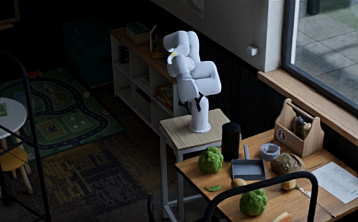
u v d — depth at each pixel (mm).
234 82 4230
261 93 3975
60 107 5280
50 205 4152
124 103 5344
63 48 6074
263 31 3760
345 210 2969
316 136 3341
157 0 4903
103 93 5499
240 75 4140
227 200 3049
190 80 3080
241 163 3302
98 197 4232
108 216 4060
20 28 5737
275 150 3390
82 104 5322
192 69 3194
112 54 5222
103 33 5613
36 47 5921
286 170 3174
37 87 5594
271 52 3834
